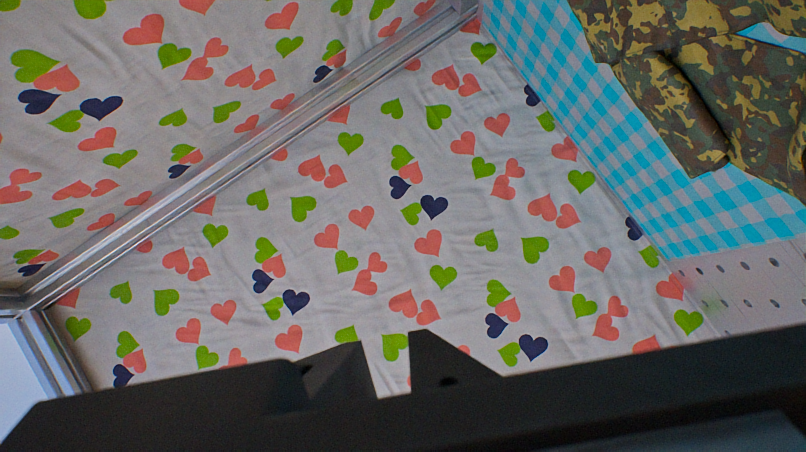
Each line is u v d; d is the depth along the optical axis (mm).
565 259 770
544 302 764
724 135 475
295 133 792
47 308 802
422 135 807
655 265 761
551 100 764
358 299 780
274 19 597
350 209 798
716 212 564
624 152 664
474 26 825
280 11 591
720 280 648
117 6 457
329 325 778
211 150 765
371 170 804
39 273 773
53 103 509
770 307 586
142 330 793
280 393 52
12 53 436
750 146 448
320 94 785
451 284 775
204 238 806
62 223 697
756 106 416
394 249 787
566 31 611
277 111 782
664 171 607
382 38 781
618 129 642
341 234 794
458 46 822
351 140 812
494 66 814
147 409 53
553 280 767
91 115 554
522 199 785
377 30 753
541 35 671
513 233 779
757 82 401
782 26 339
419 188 796
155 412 52
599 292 761
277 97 747
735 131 458
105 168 649
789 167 384
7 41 424
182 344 787
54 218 676
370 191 800
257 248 799
